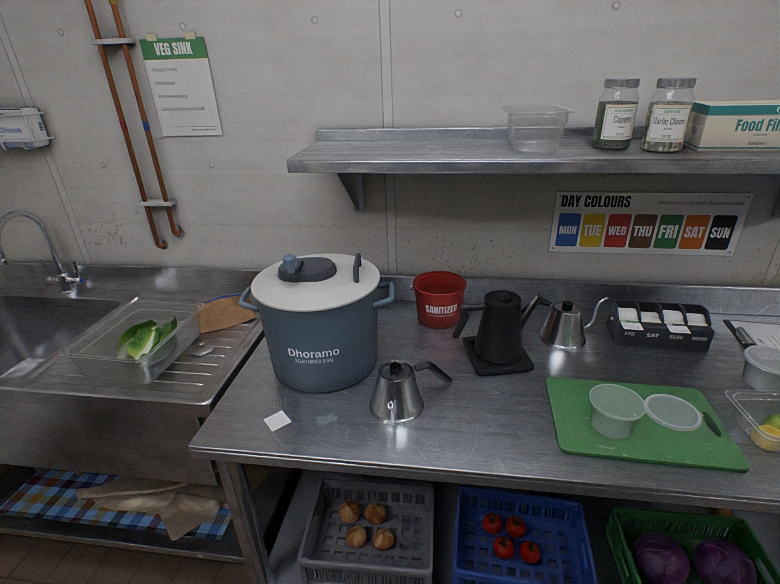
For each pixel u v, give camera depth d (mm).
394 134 1378
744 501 889
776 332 1377
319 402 1163
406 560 1445
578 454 984
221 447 1037
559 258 1505
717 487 903
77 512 1693
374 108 1368
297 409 1142
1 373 1807
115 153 1552
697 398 1118
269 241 1627
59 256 1787
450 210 1481
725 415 1079
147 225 1666
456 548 1347
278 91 1384
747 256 1417
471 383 1213
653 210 1388
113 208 1653
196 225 1638
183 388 1241
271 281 1166
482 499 1635
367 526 1545
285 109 1406
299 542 1510
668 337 1305
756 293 1441
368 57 1306
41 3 1362
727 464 939
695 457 957
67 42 1404
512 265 1540
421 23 1249
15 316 1821
